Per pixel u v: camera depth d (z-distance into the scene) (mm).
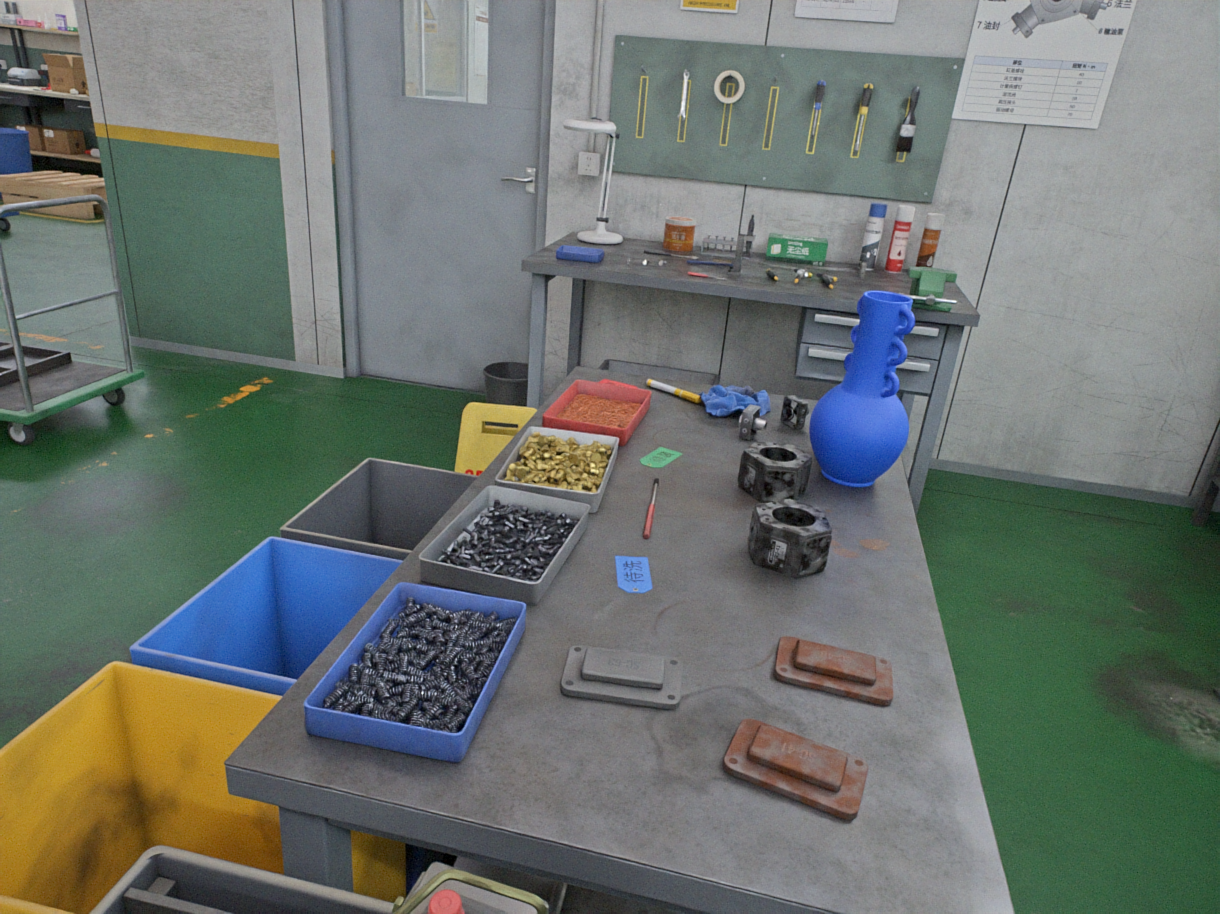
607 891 799
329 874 874
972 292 3435
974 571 2940
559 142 3564
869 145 3299
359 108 3775
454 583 1078
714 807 788
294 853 867
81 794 1353
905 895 719
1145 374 3414
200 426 3553
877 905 708
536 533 1201
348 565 1742
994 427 3619
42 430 3401
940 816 801
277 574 1792
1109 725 2254
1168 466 3528
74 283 5412
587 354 3893
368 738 819
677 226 3391
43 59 9516
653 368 3620
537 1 3454
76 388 3408
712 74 3325
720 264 3217
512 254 3873
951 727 916
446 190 3828
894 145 3280
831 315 2880
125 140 3993
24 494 2926
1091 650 2562
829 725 903
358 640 928
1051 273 3348
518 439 1541
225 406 3772
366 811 778
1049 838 1888
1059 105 3130
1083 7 3008
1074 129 3152
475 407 2315
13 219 7019
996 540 3165
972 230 3350
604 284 3751
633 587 1117
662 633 1029
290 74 3706
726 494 1398
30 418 3149
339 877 900
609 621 1044
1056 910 1722
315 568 1764
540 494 1299
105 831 1422
